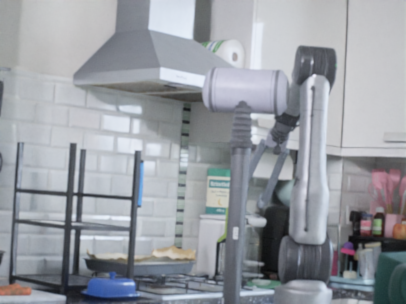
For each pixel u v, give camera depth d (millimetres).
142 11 3338
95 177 3384
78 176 3151
